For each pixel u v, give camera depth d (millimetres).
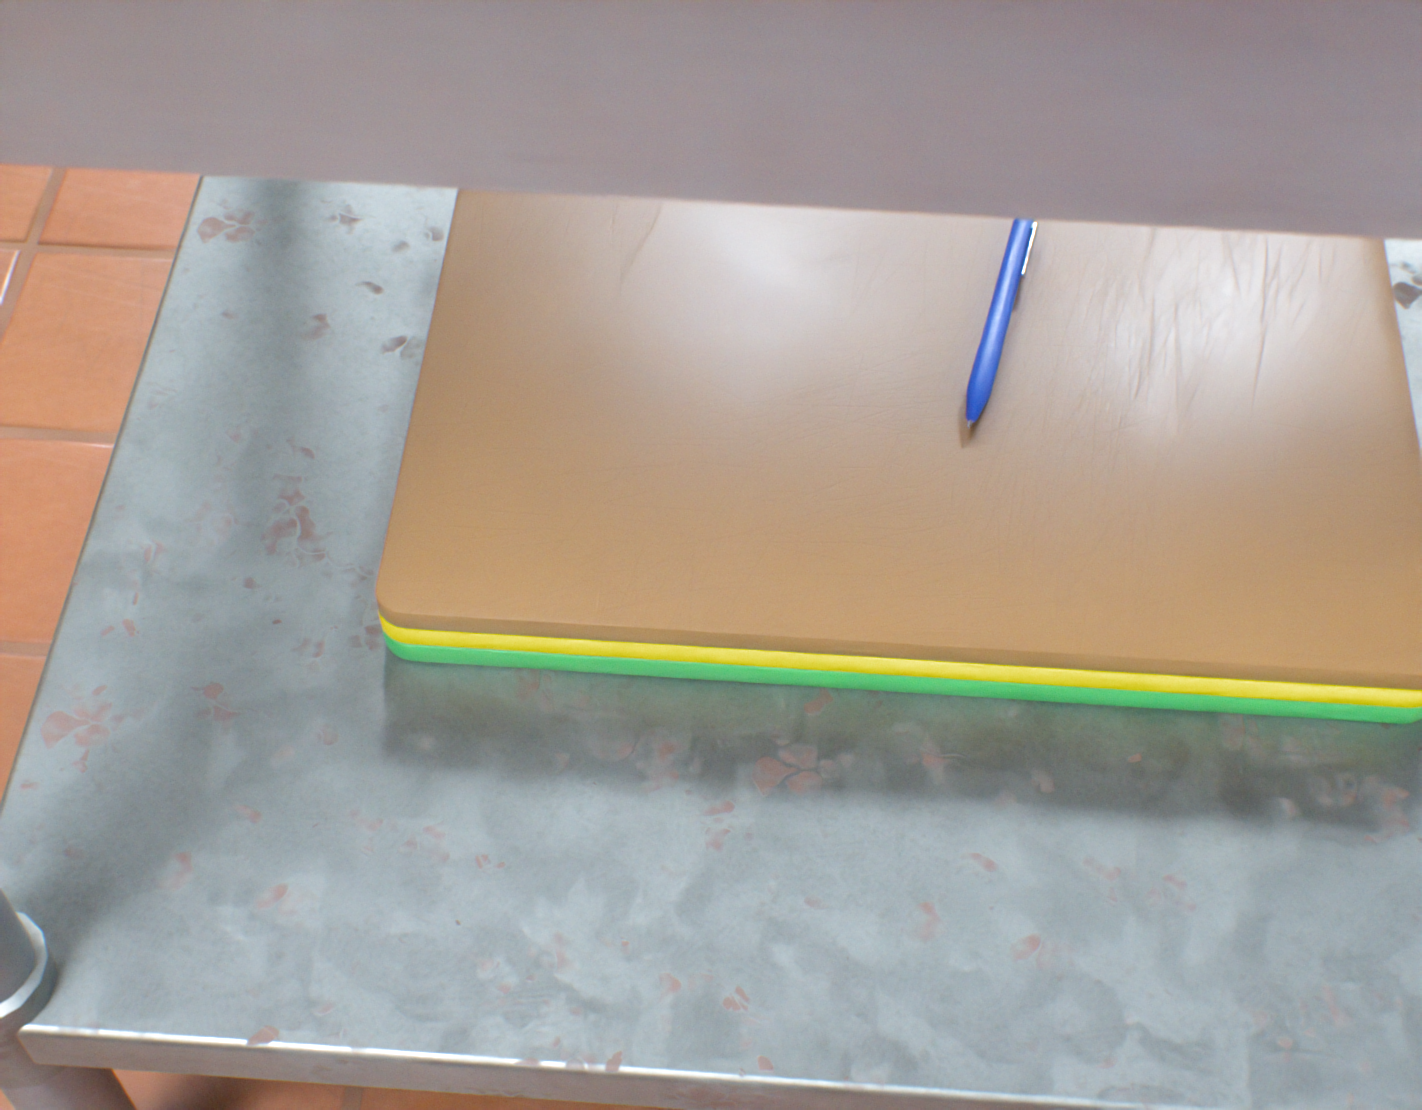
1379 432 913
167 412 967
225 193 1055
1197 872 825
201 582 908
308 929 809
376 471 946
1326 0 363
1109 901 817
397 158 410
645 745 860
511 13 378
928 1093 771
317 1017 787
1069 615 853
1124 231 987
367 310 1007
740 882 822
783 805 843
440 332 946
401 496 889
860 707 871
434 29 383
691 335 945
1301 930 810
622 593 858
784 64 383
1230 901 818
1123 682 855
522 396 923
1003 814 841
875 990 794
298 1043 780
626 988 794
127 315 1350
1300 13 365
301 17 382
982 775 852
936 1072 775
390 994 792
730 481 894
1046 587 861
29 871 823
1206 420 916
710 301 958
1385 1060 778
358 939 806
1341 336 947
